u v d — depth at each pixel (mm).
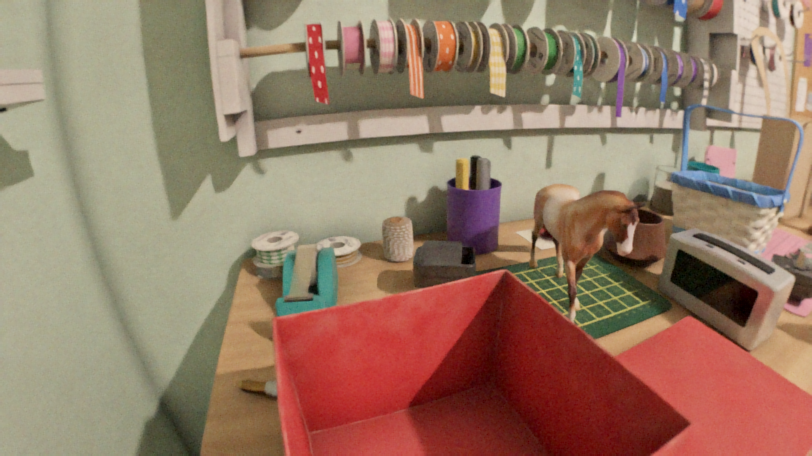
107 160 451
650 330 341
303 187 546
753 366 222
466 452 236
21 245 315
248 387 295
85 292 444
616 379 163
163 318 558
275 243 494
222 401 286
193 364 603
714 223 440
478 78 553
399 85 528
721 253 316
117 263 506
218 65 351
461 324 264
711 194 434
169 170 484
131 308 537
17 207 313
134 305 537
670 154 717
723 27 526
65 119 411
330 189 558
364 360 248
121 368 501
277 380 166
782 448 147
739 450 159
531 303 233
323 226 576
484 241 530
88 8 368
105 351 466
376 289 463
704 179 542
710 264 326
